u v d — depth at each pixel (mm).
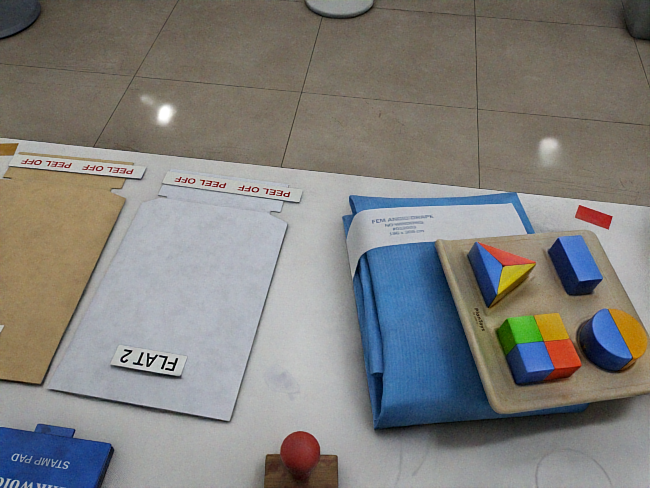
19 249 683
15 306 634
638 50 2312
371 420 575
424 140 1974
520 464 549
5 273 661
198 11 2471
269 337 631
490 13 2476
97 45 2310
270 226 713
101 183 771
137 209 745
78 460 534
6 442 544
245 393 591
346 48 2308
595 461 551
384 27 2403
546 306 570
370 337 575
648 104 2102
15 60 2244
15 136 1973
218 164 798
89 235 702
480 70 2223
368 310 594
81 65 2227
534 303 570
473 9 2495
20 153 806
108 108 2068
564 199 761
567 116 2057
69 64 2230
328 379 601
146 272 664
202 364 593
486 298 560
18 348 606
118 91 2129
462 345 559
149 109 2066
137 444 558
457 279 569
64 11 2464
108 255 699
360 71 2214
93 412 578
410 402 542
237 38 2347
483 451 556
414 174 1872
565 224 734
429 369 550
